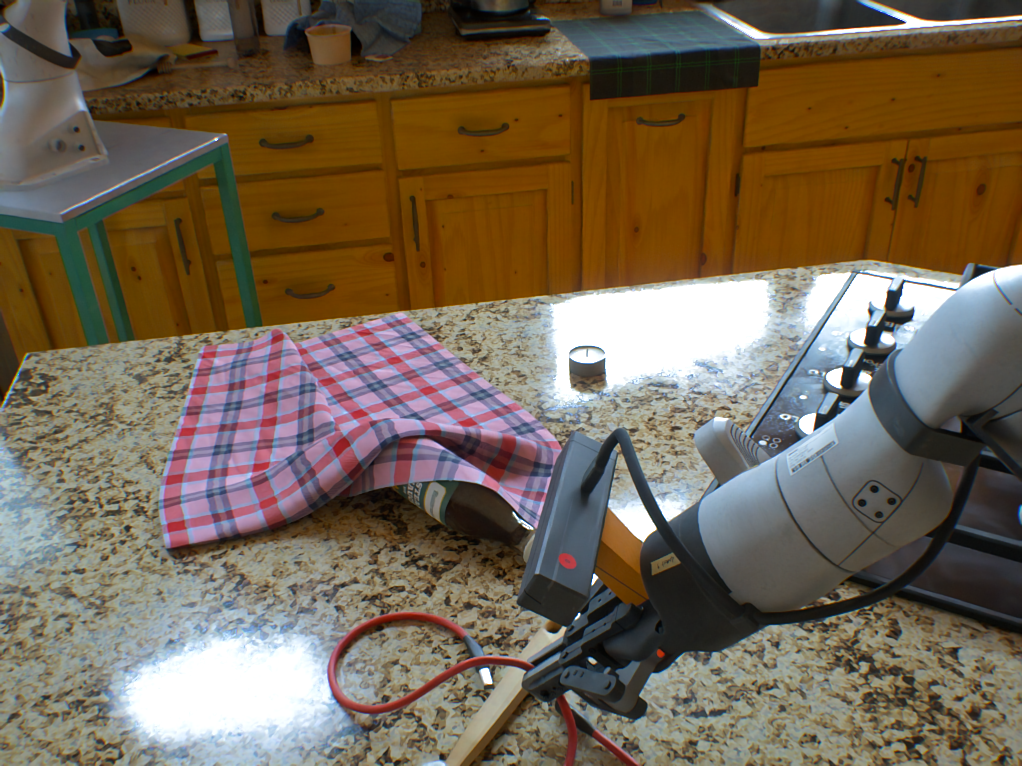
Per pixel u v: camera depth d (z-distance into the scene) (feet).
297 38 7.454
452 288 7.725
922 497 1.504
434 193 7.292
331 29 7.107
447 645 2.284
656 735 2.053
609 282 7.983
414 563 2.526
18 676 2.246
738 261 8.055
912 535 1.549
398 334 3.559
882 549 1.570
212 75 6.833
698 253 8.007
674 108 7.320
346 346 3.496
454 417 3.085
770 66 7.321
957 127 7.797
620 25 7.740
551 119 7.160
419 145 7.085
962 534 2.300
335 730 2.090
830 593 2.387
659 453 2.896
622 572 1.791
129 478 2.876
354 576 2.492
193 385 3.303
